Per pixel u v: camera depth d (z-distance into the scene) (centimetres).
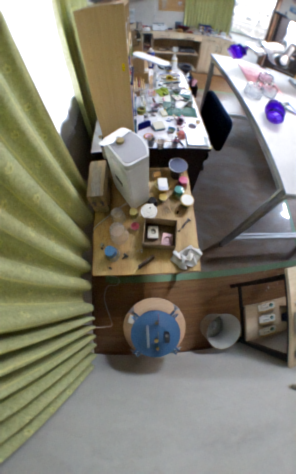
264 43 67.4
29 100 43.1
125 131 73.5
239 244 152.4
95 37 38.7
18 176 40.4
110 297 140.1
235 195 167.5
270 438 20.4
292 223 158.2
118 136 72.9
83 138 124.5
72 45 60.8
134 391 64.8
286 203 165.4
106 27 35.6
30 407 28.7
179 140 95.5
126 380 76.9
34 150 49.1
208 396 54.4
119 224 95.4
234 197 166.8
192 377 75.7
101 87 60.1
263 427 26.3
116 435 33.3
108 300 139.3
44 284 52.4
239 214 161.2
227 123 98.4
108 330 131.8
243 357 89.0
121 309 137.2
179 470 17.8
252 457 16.1
